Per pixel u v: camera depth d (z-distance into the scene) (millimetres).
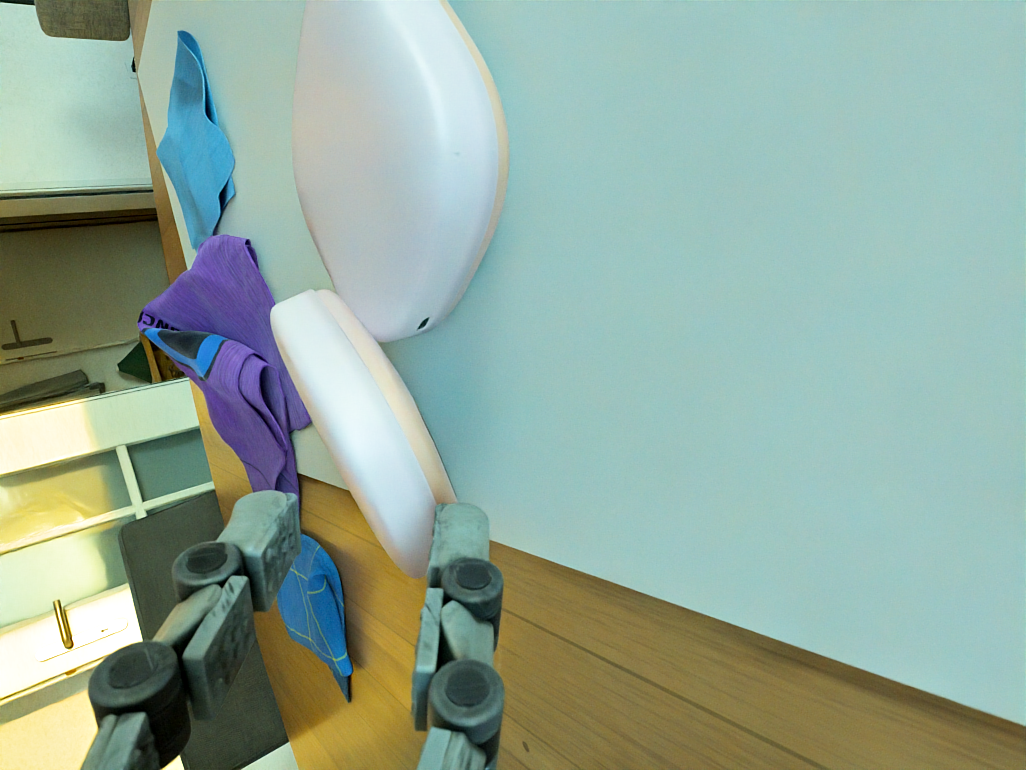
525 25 141
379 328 181
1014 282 81
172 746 107
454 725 101
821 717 121
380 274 165
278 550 140
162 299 417
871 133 90
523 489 185
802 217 101
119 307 3943
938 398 91
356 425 157
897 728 109
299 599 425
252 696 813
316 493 370
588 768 194
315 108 169
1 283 3684
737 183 108
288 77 257
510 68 148
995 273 82
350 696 415
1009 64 76
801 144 98
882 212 91
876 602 105
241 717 800
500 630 221
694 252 119
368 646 355
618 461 149
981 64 78
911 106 85
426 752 96
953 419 90
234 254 348
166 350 427
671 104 115
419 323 177
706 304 119
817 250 100
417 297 163
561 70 135
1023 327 81
